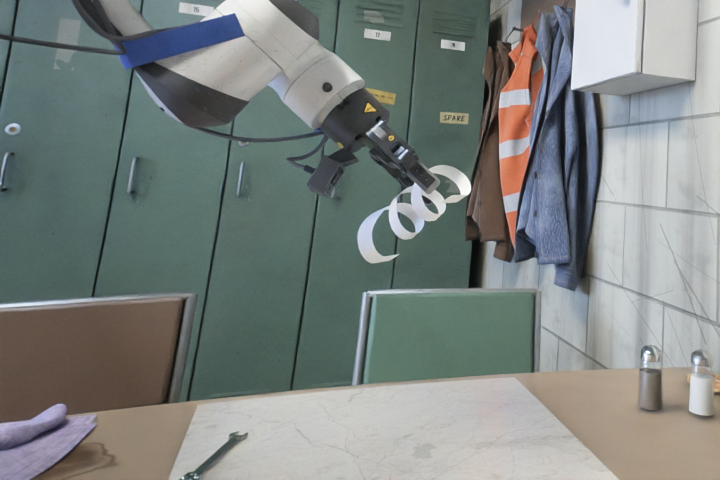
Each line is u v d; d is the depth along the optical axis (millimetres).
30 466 793
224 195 2487
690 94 1502
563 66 1918
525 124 2177
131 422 932
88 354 1375
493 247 2794
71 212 2334
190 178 2456
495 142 2436
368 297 1530
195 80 748
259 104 2555
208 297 2444
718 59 1415
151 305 1431
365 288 2629
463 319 1582
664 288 1526
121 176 2388
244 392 2459
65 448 846
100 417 952
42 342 1351
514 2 2879
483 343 1586
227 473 775
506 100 2215
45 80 2344
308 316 2550
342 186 2631
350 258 2619
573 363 1943
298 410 964
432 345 1547
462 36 2863
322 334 2563
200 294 2437
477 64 2875
